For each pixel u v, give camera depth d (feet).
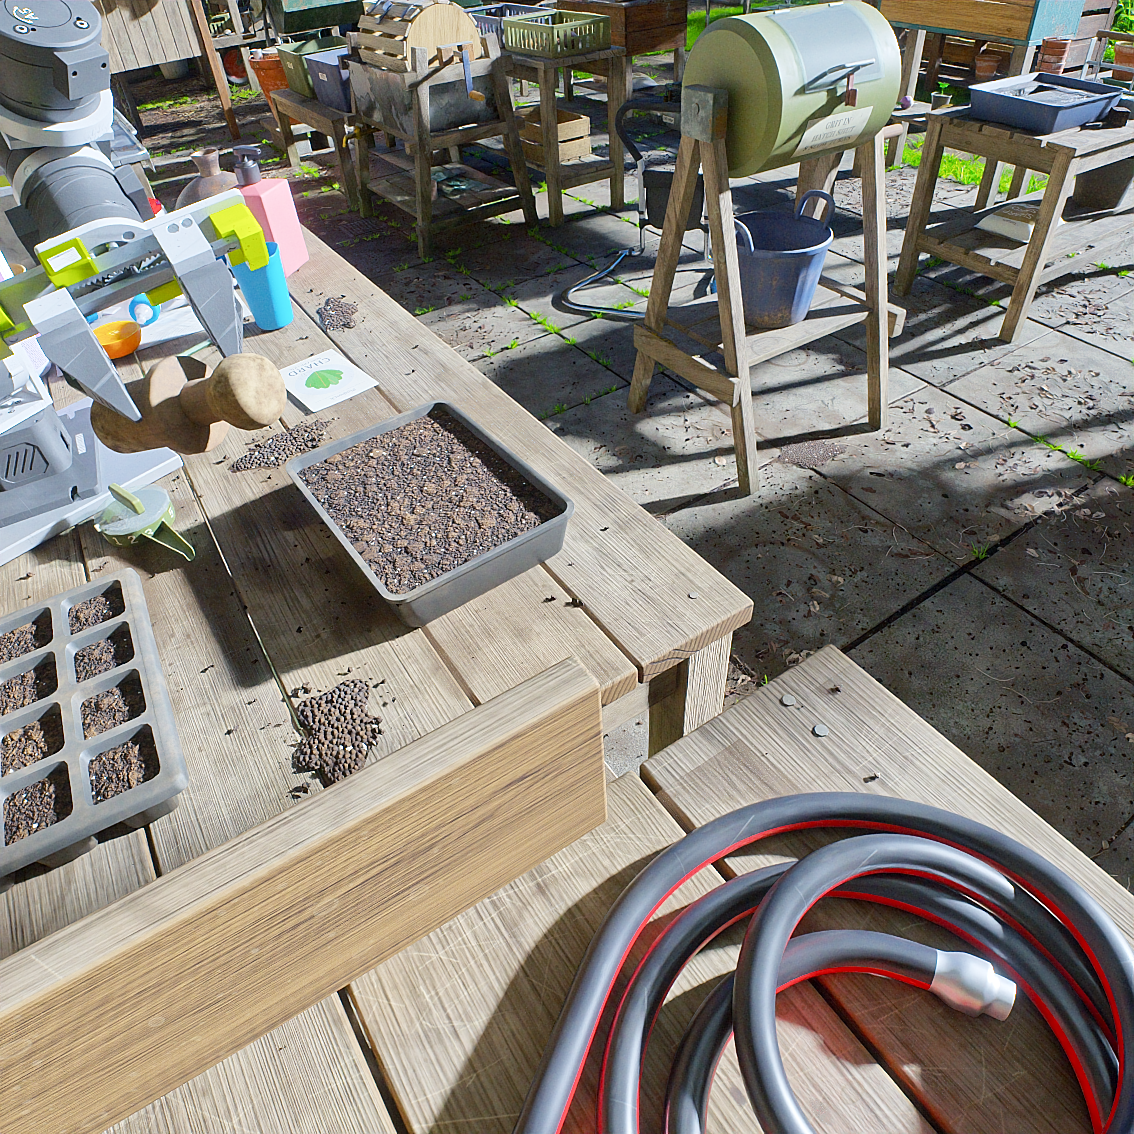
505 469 2.209
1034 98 7.164
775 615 5.399
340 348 3.145
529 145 11.280
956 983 0.923
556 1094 0.872
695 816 1.189
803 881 0.986
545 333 8.767
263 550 2.227
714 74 5.007
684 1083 0.876
